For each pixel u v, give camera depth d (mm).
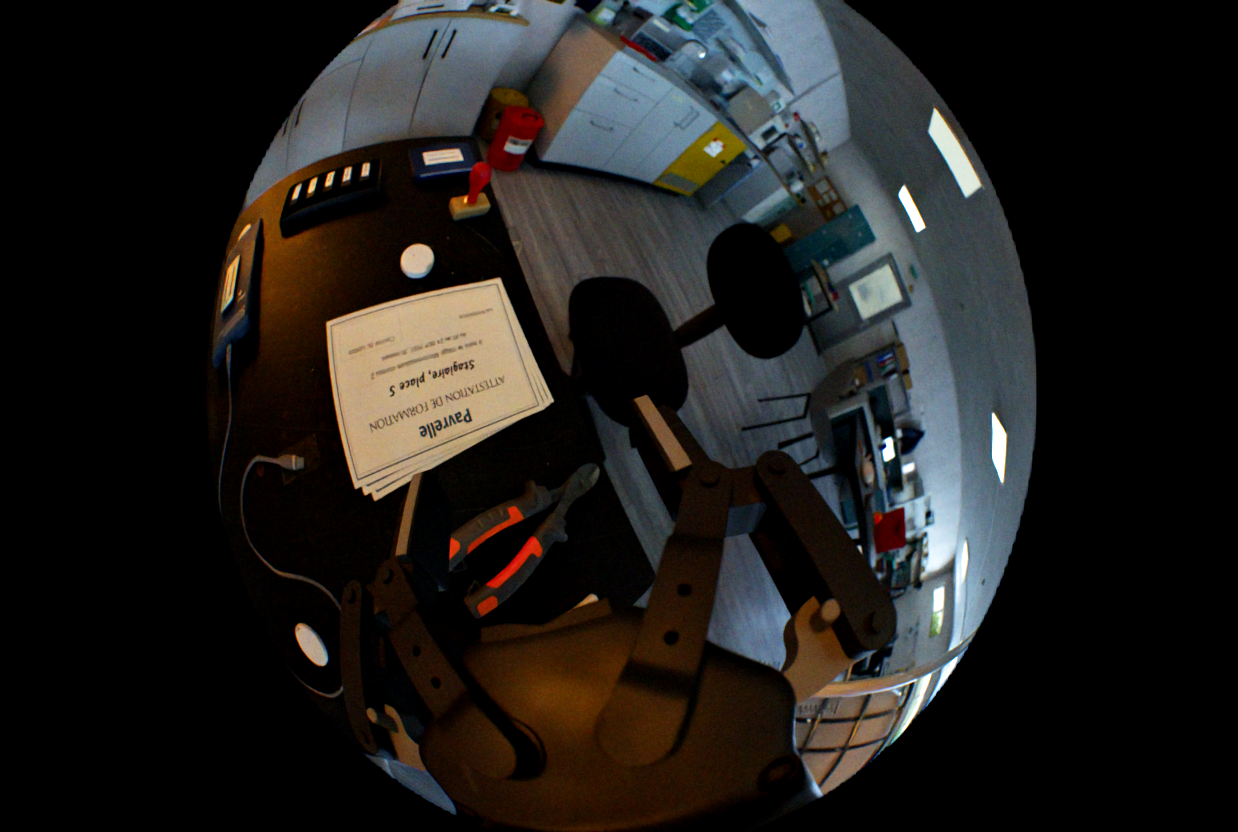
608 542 311
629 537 329
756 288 752
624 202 1935
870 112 1526
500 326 305
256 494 86
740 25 1031
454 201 286
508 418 284
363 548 160
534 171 1480
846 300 4151
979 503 1555
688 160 1938
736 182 2369
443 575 79
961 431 2644
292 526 114
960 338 2015
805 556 52
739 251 762
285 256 139
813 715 553
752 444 1999
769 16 862
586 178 1762
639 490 1287
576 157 1499
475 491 244
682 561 53
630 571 314
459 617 193
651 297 957
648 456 101
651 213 2117
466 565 199
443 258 281
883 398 2978
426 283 262
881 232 3237
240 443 79
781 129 1896
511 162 1299
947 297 2119
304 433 147
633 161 1753
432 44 466
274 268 127
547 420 312
